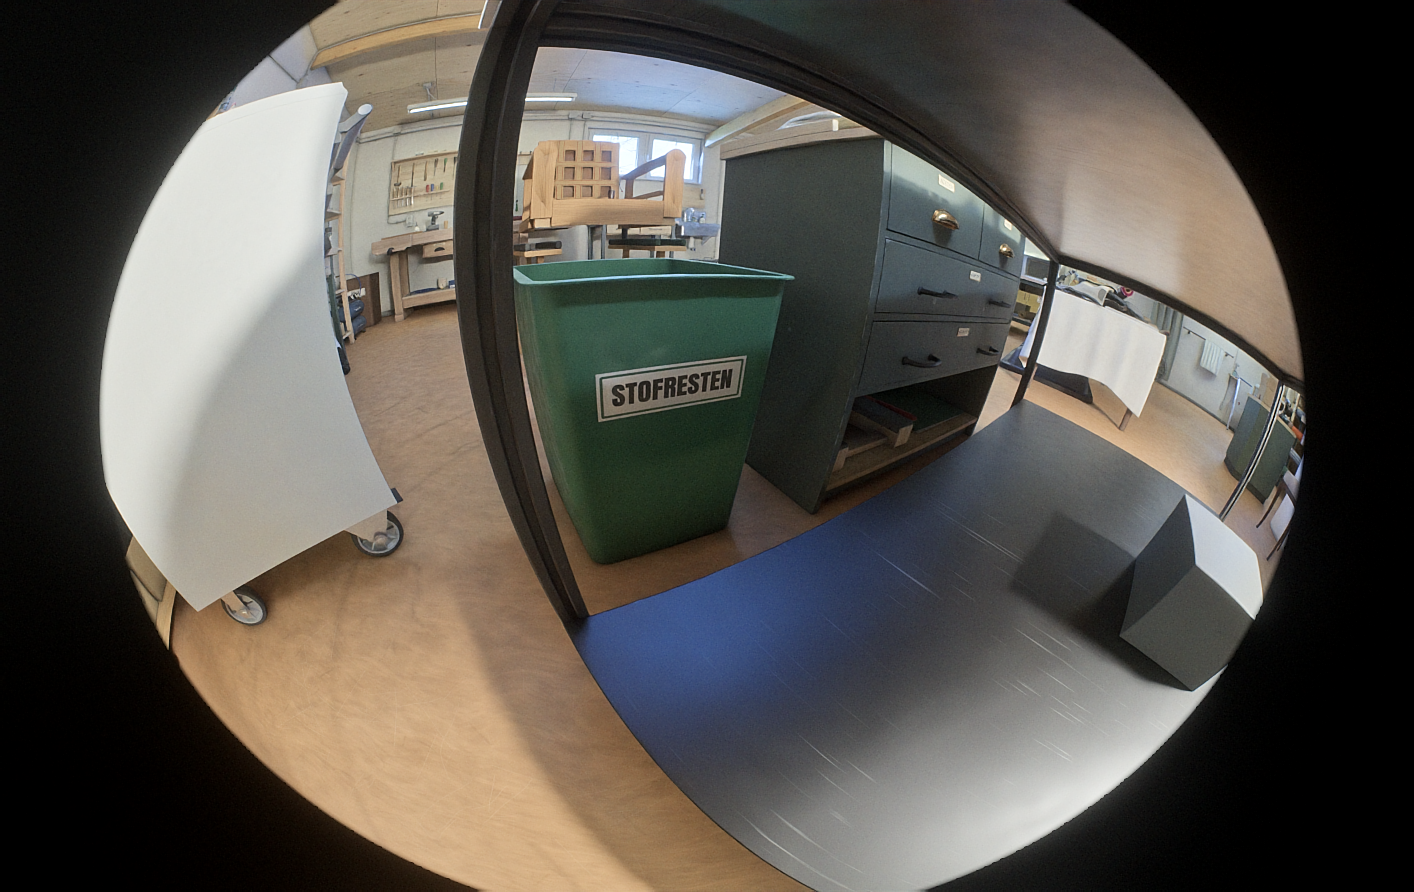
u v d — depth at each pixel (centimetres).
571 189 202.1
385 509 55.5
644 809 21.5
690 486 64.7
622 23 10.9
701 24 12.2
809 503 82.5
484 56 8.8
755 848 8.9
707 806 14.1
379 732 20.9
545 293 37.6
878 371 68.2
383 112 154.8
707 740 21.4
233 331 21.3
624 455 54.3
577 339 41.9
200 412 18.0
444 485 82.1
